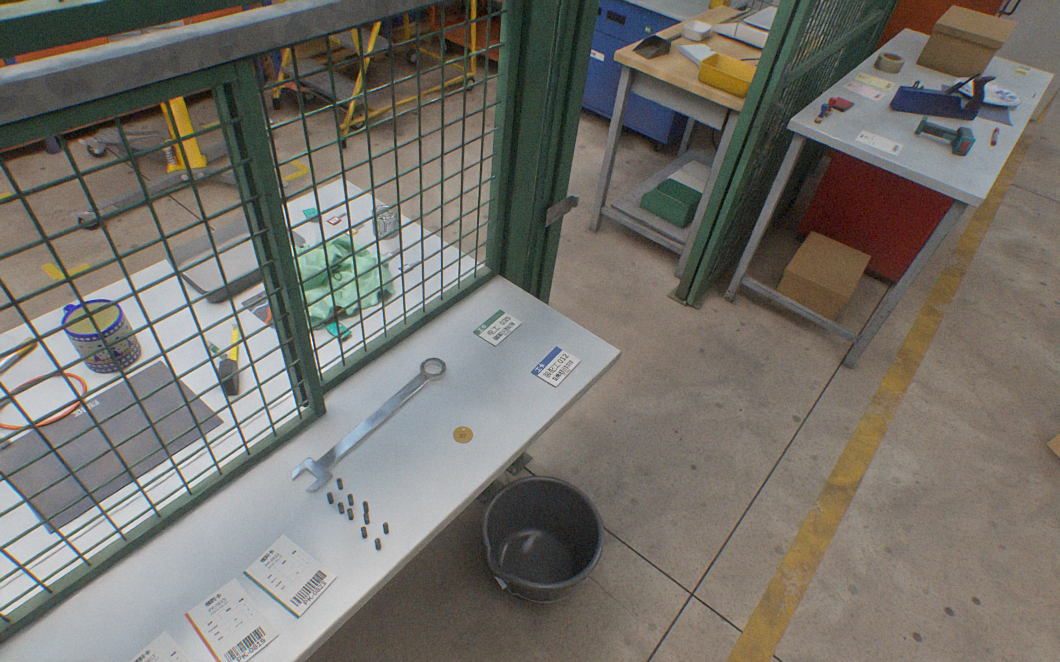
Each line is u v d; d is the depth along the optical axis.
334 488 1.001
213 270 1.313
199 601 0.862
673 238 2.913
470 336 1.259
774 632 1.862
